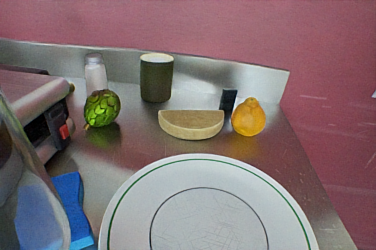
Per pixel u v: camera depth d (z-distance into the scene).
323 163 0.719
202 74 0.556
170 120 0.398
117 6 0.495
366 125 0.613
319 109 0.601
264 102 0.578
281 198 0.273
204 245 0.223
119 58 0.550
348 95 0.565
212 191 0.291
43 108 0.250
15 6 0.511
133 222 0.233
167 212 0.255
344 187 0.780
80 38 0.548
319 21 0.468
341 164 0.714
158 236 0.227
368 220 0.891
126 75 0.577
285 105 0.607
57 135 0.286
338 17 0.458
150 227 0.235
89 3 0.494
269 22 0.484
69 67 0.576
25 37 0.557
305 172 0.351
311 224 0.262
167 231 0.233
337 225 0.263
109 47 0.540
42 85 0.258
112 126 0.407
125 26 0.522
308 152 0.697
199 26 0.508
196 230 0.238
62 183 0.246
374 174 0.727
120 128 0.404
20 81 0.262
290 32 0.491
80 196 0.247
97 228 0.231
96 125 0.380
